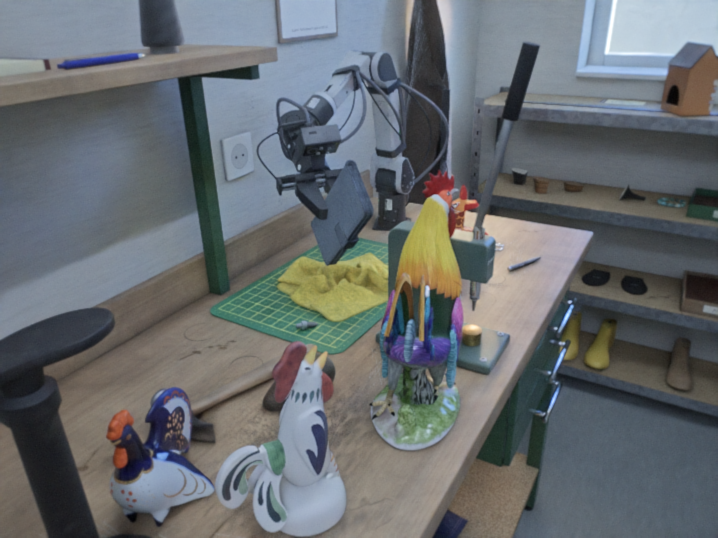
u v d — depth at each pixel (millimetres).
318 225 1021
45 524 477
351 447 751
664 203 1961
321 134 960
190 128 1004
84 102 866
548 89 2164
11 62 633
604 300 2056
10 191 798
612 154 2139
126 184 960
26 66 642
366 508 661
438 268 741
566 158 2228
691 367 2205
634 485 1842
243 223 1239
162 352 962
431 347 689
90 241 923
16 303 838
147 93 960
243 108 1167
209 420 805
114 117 915
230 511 662
